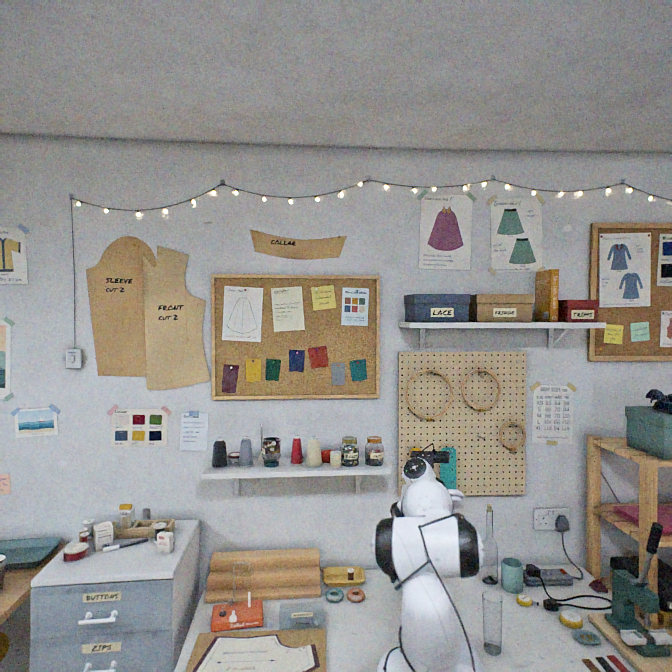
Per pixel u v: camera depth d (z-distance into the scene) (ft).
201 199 6.039
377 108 4.993
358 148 6.161
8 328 5.922
